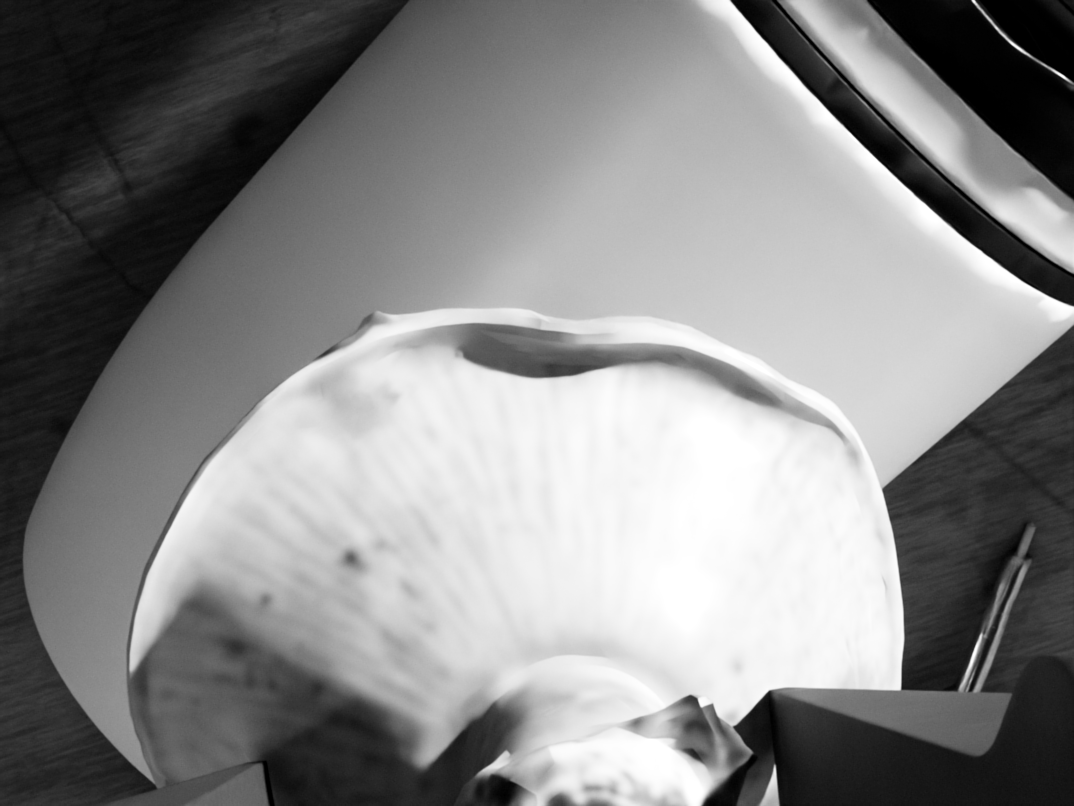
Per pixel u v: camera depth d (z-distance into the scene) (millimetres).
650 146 241
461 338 174
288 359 266
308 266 265
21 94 309
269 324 268
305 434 174
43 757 391
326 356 174
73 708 385
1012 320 255
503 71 249
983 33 229
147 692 178
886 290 245
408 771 168
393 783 169
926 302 247
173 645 176
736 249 242
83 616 292
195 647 175
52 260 327
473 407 173
